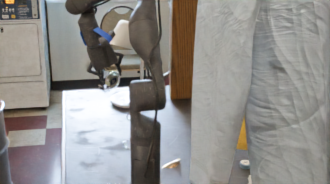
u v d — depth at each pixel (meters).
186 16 1.988
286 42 0.741
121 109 1.995
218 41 0.756
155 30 1.392
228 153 0.787
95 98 2.116
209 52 0.784
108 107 2.015
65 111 1.968
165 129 1.807
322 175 0.791
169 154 1.612
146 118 1.368
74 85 4.902
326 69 0.748
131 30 1.392
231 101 0.739
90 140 1.708
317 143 0.773
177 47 2.027
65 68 4.825
